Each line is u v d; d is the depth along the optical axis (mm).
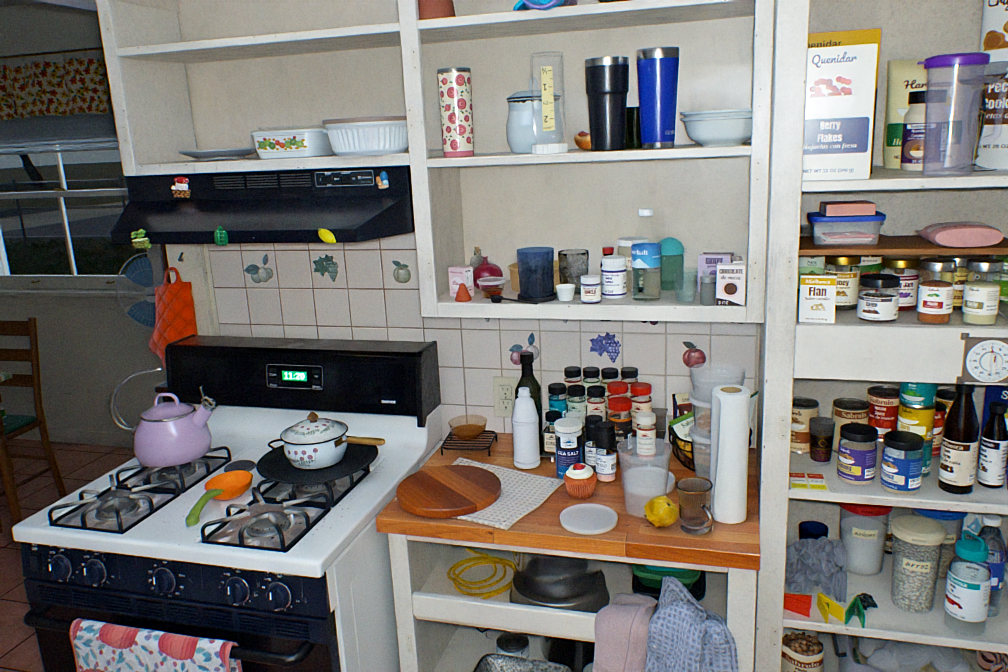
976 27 1671
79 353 4655
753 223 1619
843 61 1430
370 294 2217
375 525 1785
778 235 1512
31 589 1792
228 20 2132
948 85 1607
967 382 1485
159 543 1654
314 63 2095
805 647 1777
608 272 1793
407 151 1978
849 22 1733
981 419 1860
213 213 1877
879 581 1827
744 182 1874
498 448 2102
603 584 1840
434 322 2185
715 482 1605
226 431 2236
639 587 1826
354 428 2132
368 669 1766
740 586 1594
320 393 2110
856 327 1515
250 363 2160
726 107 1844
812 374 1559
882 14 1712
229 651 1584
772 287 1539
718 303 1690
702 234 1930
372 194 1829
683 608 1660
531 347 2124
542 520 1706
